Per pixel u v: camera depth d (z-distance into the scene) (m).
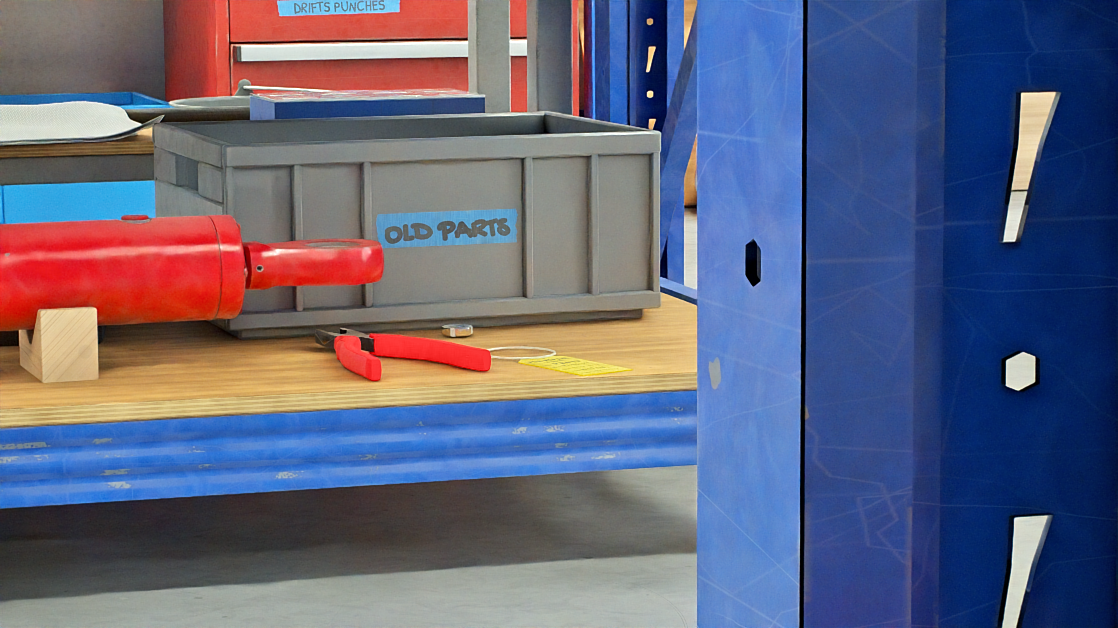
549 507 2.565
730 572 0.480
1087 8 0.503
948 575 0.510
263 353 2.411
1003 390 0.508
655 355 2.387
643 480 2.686
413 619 2.157
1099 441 0.515
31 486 2.160
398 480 2.238
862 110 0.440
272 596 2.233
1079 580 0.518
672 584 2.265
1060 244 0.508
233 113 3.131
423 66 4.814
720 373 0.480
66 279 2.267
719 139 0.475
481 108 3.022
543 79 3.002
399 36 4.796
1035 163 0.504
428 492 2.636
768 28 0.451
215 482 2.197
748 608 0.472
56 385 2.251
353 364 2.291
